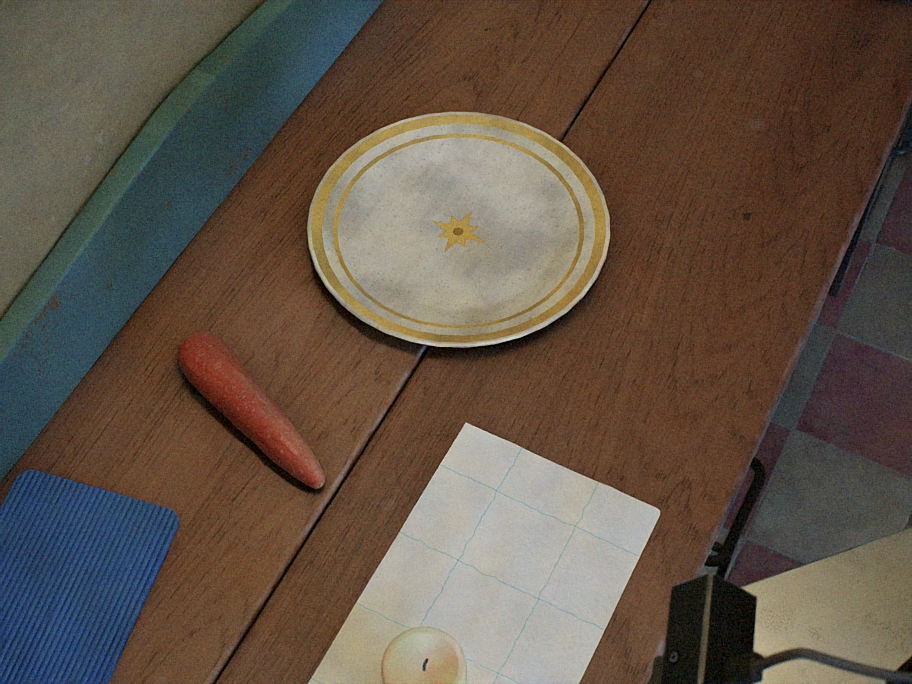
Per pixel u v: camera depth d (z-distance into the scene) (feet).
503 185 3.751
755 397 3.381
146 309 3.561
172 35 3.337
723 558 3.527
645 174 3.792
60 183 3.152
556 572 3.121
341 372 3.442
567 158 3.752
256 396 3.270
